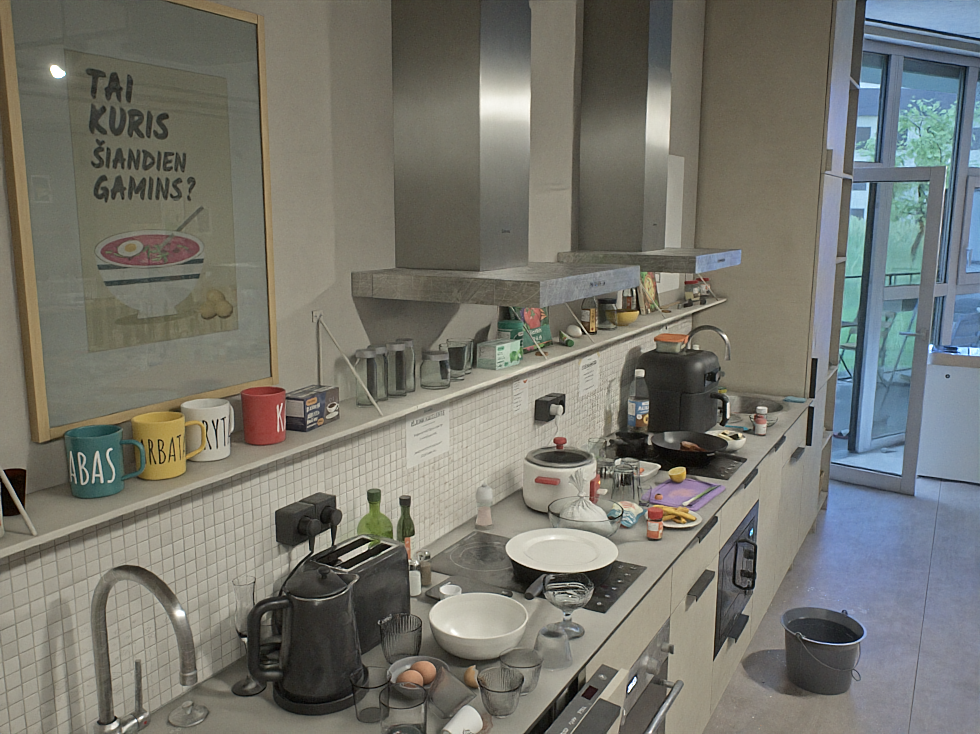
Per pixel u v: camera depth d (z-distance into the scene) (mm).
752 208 4161
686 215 4171
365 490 2060
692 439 3212
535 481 2512
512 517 2544
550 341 2743
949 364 5667
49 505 1258
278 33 1683
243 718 1535
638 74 2851
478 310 2474
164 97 1443
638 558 2247
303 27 1743
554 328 2945
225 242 1591
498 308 2559
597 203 2992
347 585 1638
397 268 2077
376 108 1975
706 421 3475
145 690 1534
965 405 5664
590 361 3233
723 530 2816
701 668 2721
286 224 1752
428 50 1956
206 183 1539
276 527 1792
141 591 1507
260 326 1690
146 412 1464
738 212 4196
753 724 3044
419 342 2220
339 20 1836
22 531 1156
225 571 1680
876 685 3297
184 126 1485
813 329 4113
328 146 1842
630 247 2958
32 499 1284
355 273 1940
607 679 1718
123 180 1389
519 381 2725
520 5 2032
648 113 2870
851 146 4844
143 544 1501
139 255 1429
